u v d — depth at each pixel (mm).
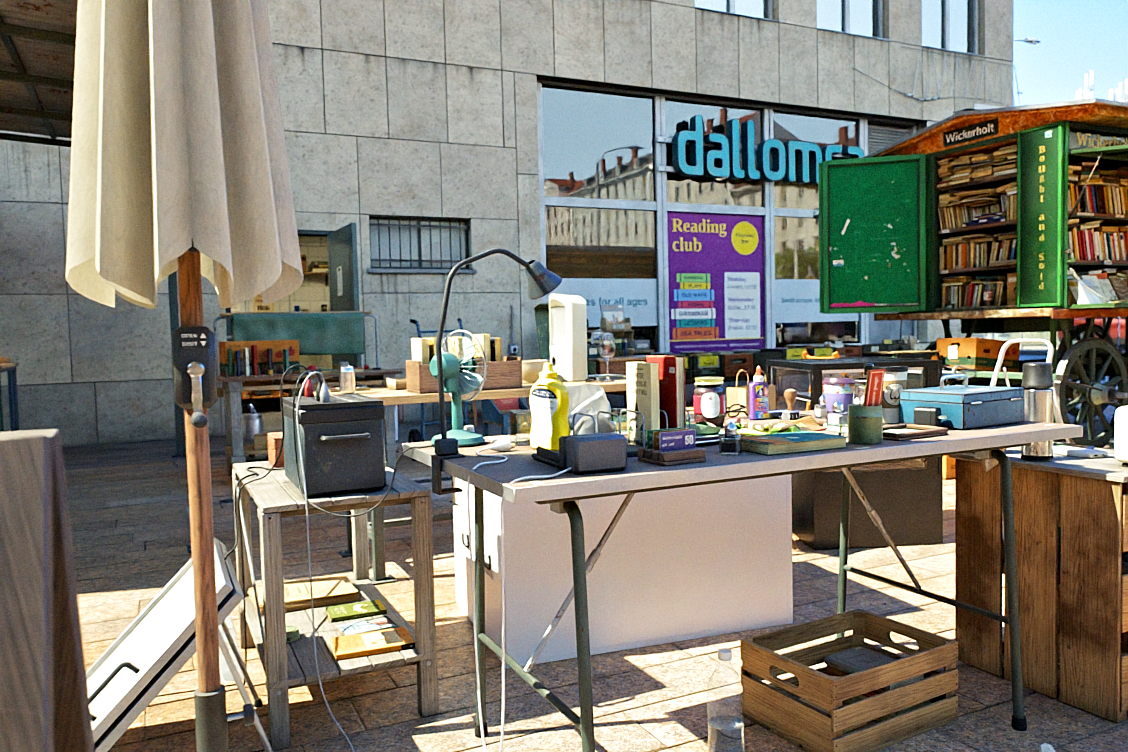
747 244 11967
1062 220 6077
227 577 1900
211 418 8795
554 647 2580
